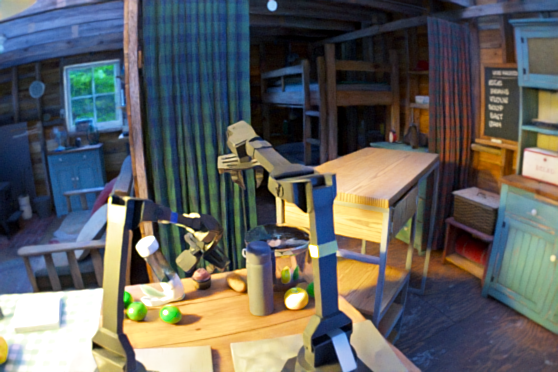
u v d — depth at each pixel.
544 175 1.688
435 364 1.532
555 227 1.480
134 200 0.606
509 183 1.799
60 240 2.297
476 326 1.764
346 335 0.635
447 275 2.422
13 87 3.747
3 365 0.612
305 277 1.163
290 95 4.005
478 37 2.442
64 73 4.010
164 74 1.727
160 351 0.770
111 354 0.561
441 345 1.672
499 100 2.236
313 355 0.608
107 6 2.517
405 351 1.683
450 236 2.534
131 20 1.601
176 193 1.873
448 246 2.553
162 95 1.768
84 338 0.805
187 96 1.816
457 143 2.505
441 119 2.426
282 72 4.145
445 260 2.580
